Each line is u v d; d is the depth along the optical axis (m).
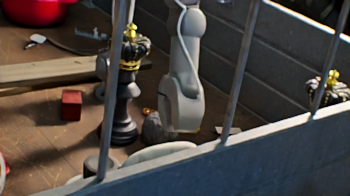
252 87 1.592
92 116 1.434
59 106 1.452
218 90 1.703
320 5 2.815
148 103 1.550
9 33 1.830
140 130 1.411
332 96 1.164
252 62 1.575
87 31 1.962
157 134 1.324
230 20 1.618
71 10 2.130
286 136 0.875
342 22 0.844
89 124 1.396
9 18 1.892
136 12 1.996
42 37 1.777
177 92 1.188
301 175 0.974
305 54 1.419
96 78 1.629
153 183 0.718
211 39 1.698
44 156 1.240
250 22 0.709
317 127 0.926
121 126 1.331
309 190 1.018
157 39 1.922
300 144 0.916
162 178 0.725
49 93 1.507
